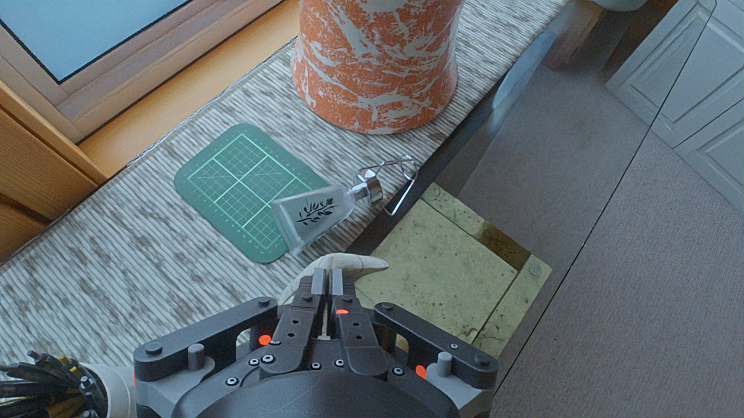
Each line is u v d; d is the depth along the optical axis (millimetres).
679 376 1115
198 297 405
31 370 268
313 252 434
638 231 1319
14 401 268
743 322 1196
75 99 528
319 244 439
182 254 425
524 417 1049
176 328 391
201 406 99
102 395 276
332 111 492
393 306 167
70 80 513
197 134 493
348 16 372
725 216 1365
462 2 400
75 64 509
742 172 1303
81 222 434
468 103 540
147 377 115
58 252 417
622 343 1150
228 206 450
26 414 288
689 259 1283
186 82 588
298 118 513
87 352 375
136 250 423
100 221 435
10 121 351
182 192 455
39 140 393
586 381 1098
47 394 285
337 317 148
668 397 1088
